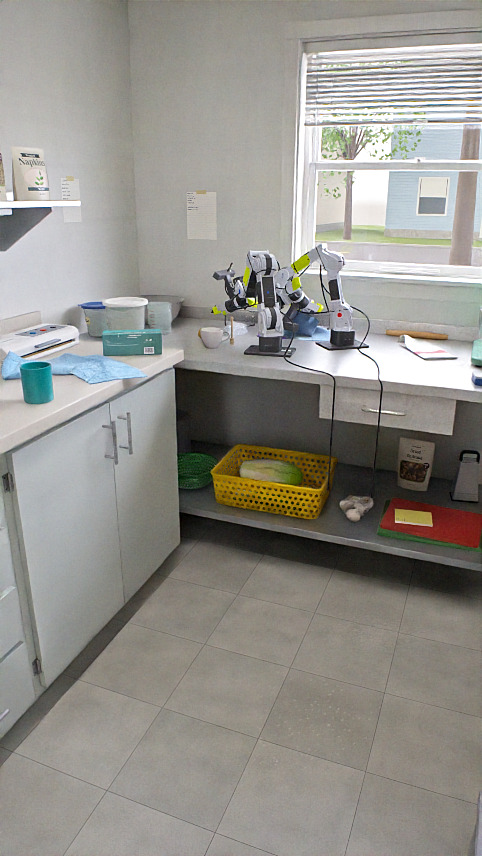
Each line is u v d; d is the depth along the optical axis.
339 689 1.865
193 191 2.776
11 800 1.491
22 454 1.472
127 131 2.748
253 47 2.475
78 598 1.787
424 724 1.733
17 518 1.501
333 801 1.502
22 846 1.378
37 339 2.019
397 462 2.661
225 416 3.101
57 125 2.304
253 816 1.464
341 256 2.311
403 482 2.643
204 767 1.598
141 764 1.604
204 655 2.007
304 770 1.590
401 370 2.088
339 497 2.567
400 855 1.366
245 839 1.407
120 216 2.797
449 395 1.912
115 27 2.545
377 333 2.667
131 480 1.993
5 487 1.457
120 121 2.686
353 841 1.401
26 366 1.602
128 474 1.969
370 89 2.394
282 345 2.431
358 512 2.366
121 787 1.536
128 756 1.627
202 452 3.015
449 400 1.938
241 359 2.214
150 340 2.071
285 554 2.590
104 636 2.090
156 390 2.071
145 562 2.164
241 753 1.641
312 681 1.898
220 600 2.288
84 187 2.518
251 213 2.711
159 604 2.262
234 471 2.807
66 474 1.653
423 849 1.379
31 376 1.551
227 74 2.549
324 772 1.584
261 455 2.708
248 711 1.782
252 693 1.850
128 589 2.071
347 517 2.364
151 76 2.670
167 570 2.472
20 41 2.056
